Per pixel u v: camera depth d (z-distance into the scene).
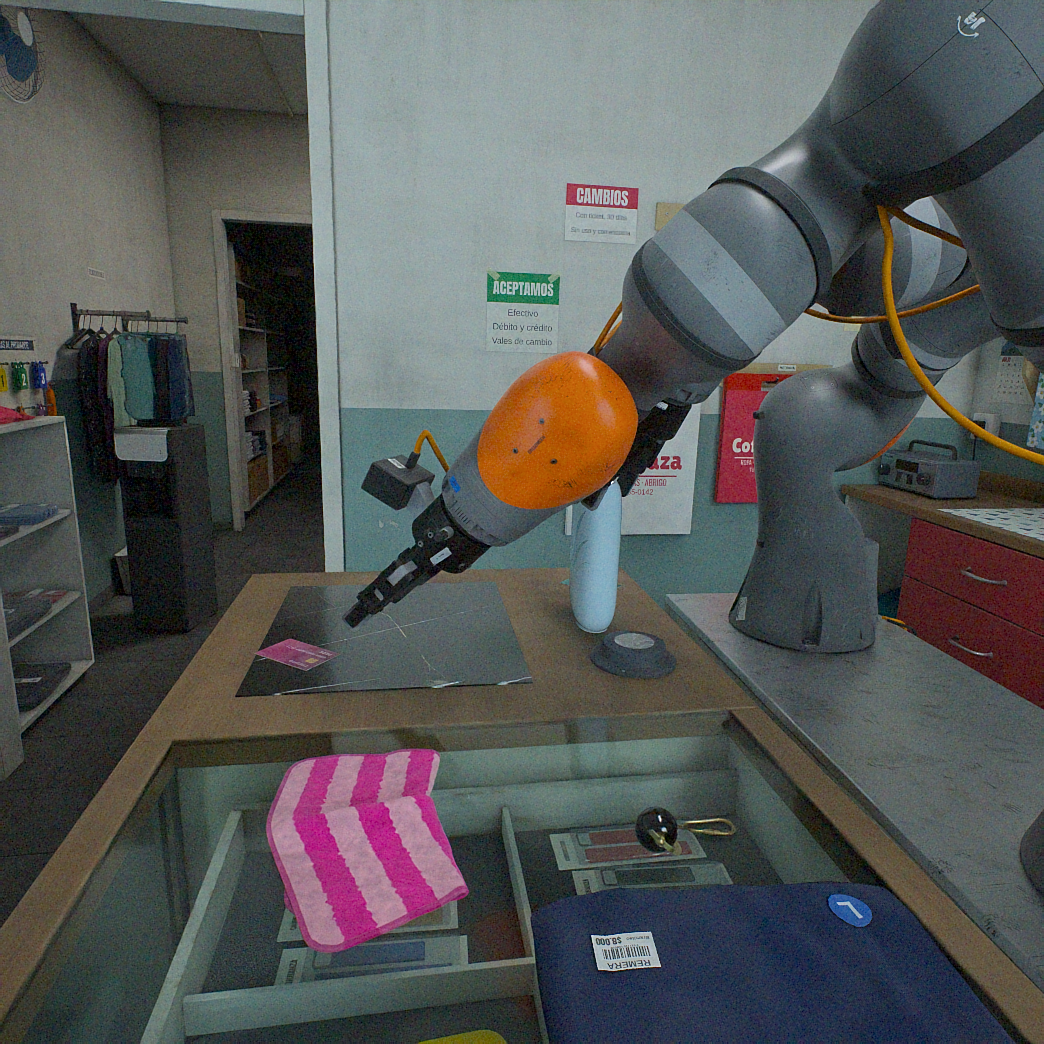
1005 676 1.686
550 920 0.430
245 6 1.759
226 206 4.601
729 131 2.024
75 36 3.318
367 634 0.908
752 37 1.977
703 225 0.552
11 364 2.723
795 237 0.540
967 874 0.645
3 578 2.635
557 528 2.214
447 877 0.481
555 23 1.889
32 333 2.915
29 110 2.908
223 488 5.002
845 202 0.572
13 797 2.032
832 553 1.130
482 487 0.655
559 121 1.946
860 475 2.343
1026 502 2.088
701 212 0.558
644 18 1.921
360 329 1.986
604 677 0.810
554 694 0.765
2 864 1.770
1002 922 0.590
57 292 3.125
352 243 1.932
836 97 0.535
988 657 1.735
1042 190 0.465
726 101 2.004
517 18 1.871
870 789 0.771
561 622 0.974
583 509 0.902
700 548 2.310
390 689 0.764
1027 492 2.120
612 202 2.014
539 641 0.907
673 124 1.995
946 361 0.941
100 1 1.742
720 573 2.342
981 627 1.756
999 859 0.666
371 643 0.880
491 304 2.025
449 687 0.774
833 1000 0.381
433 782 0.590
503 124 1.924
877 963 0.408
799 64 2.013
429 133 1.900
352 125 1.866
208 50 3.618
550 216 1.999
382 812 0.534
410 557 0.708
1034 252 0.492
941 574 1.887
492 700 0.748
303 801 0.565
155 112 4.362
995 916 0.596
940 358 0.935
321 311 1.949
